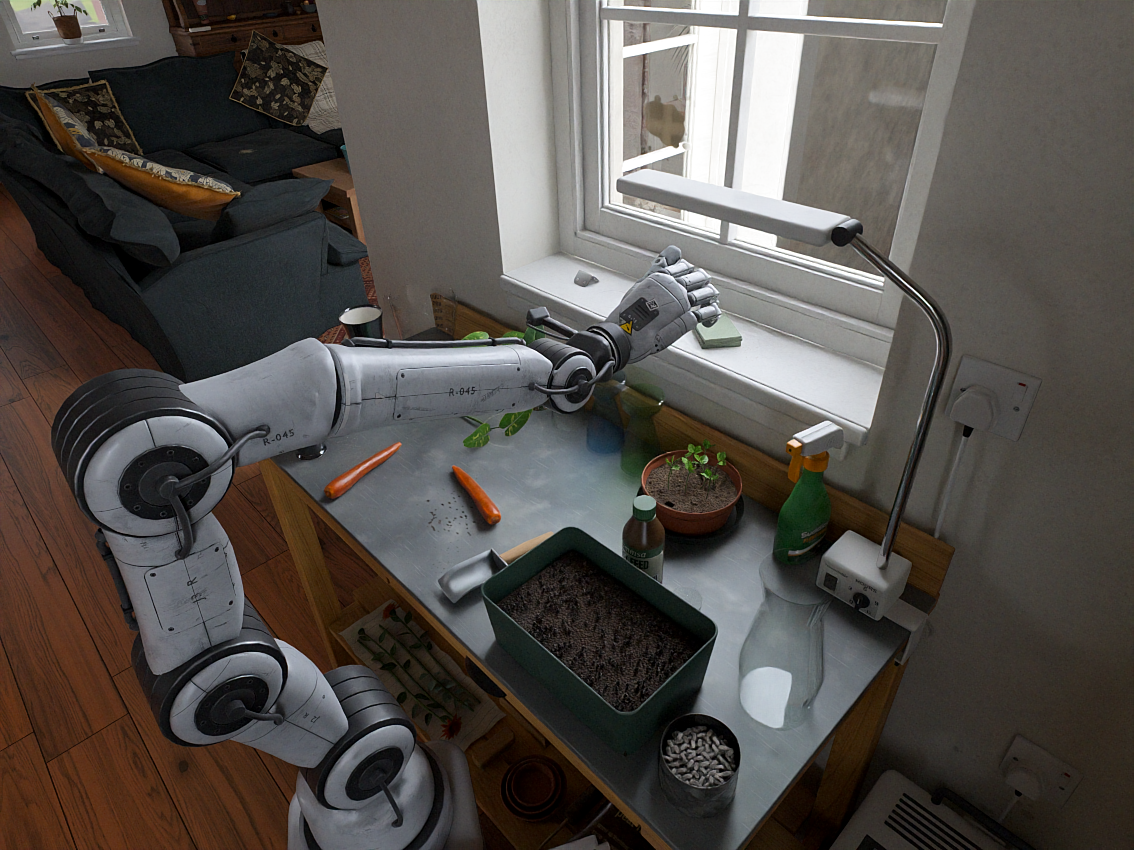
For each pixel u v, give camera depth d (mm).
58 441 538
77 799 1685
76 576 2277
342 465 1286
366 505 1194
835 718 848
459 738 1512
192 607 615
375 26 1446
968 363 850
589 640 876
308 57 5507
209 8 6623
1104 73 655
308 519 1605
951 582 1006
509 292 1477
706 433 1184
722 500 1092
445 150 1451
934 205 811
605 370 835
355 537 1133
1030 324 790
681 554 1074
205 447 547
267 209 3050
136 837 1608
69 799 1686
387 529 1145
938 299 852
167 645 621
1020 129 721
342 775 801
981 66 722
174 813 1649
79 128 3361
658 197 891
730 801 766
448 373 708
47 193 3132
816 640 939
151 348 3425
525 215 1463
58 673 1978
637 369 1304
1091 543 842
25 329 3752
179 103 4979
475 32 1240
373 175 1705
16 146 3155
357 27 1494
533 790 1399
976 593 984
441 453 1303
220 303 3115
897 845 1066
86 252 3123
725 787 733
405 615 1753
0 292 4166
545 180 1463
